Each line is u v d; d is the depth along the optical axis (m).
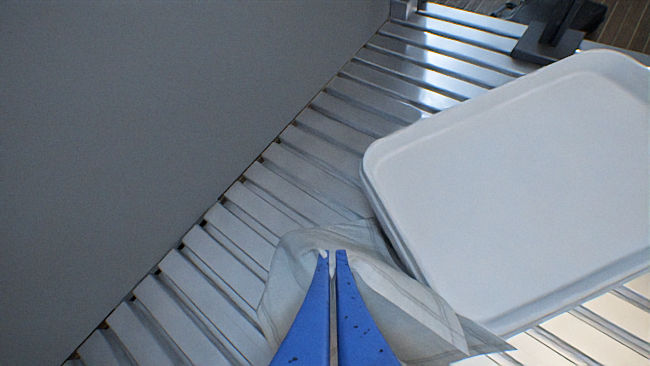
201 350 0.248
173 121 0.234
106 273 0.252
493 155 0.216
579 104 0.226
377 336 0.066
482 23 0.389
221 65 0.244
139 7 0.180
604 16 1.495
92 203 0.214
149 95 0.210
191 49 0.218
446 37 0.395
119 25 0.176
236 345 0.246
